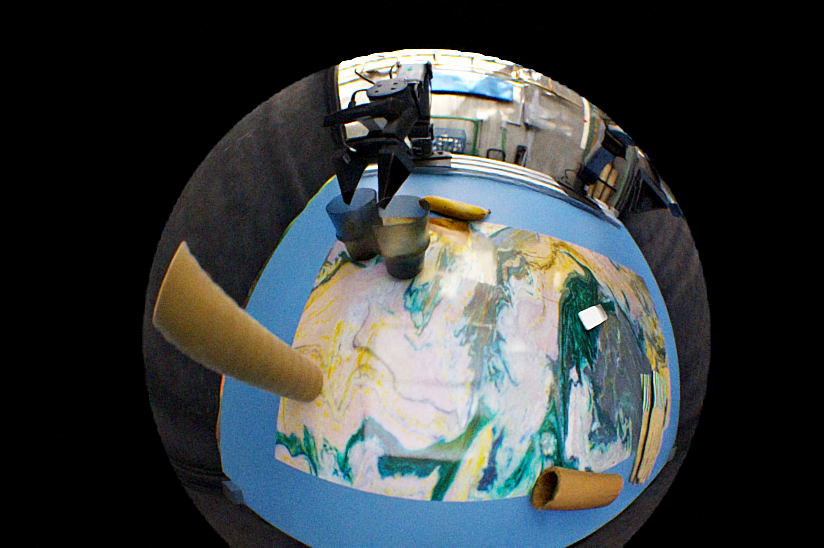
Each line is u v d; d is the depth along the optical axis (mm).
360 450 218
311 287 317
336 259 339
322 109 242
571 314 288
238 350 107
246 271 307
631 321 283
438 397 244
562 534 142
